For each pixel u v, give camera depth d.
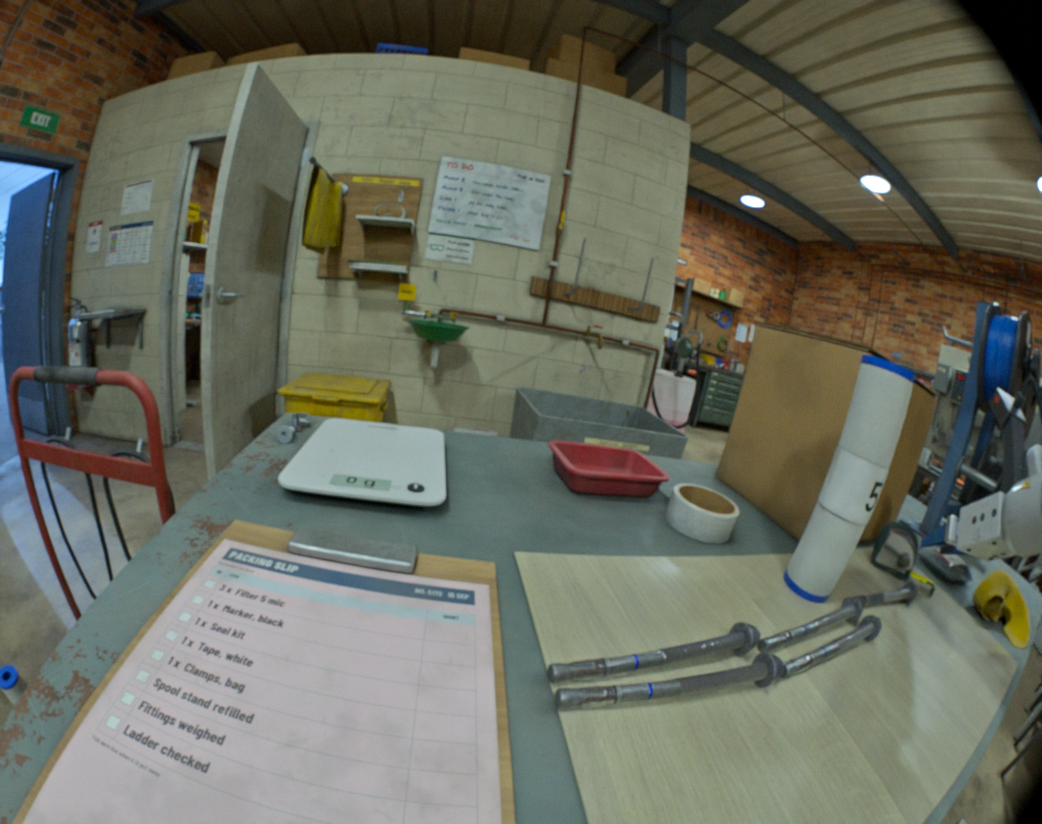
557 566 0.342
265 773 0.131
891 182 1.751
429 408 2.336
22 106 0.639
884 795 0.090
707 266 5.045
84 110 1.163
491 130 1.785
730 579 0.341
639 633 0.267
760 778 0.140
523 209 1.957
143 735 0.122
